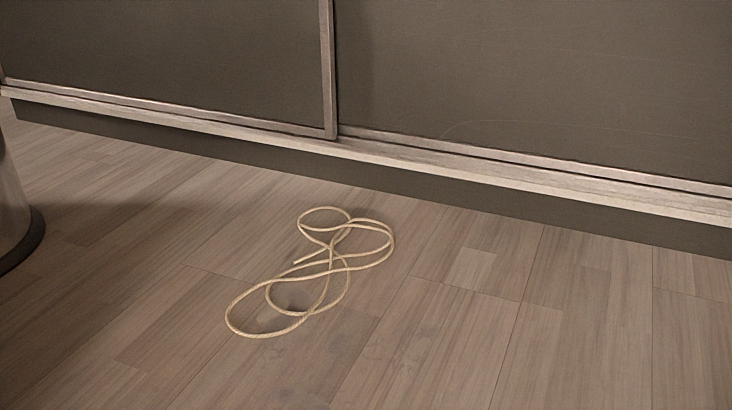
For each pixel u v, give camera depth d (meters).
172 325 0.882
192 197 1.228
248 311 0.908
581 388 0.767
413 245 1.063
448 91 1.093
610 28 0.931
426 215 1.155
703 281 0.963
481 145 1.119
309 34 1.111
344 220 1.141
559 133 1.046
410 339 0.850
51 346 0.845
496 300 0.925
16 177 1.058
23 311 0.913
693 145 0.964
